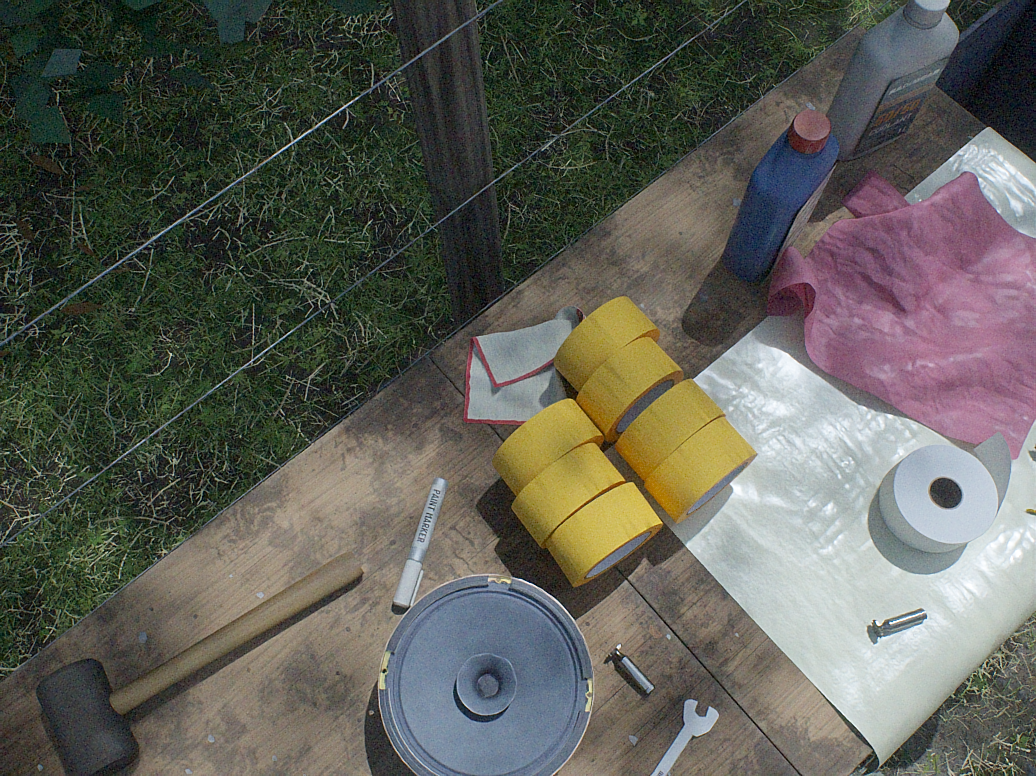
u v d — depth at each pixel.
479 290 1.401
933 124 1.211
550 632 0.921
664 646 0.985
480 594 0.936
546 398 1.076
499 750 0.890
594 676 0.976
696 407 0.966
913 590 1.000
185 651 0.962
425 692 0.911
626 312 1.011
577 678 0.904
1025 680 1.773
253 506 1.048
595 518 0.924
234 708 0.971
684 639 0.988
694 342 1.109
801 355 1.099
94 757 0.898
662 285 1.136
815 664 0.975
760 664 0.977
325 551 1.028
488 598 0.934
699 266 1.144
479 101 1.029
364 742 0.957
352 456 1.066
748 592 1.003
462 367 1.103
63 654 0.994
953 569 1.006
